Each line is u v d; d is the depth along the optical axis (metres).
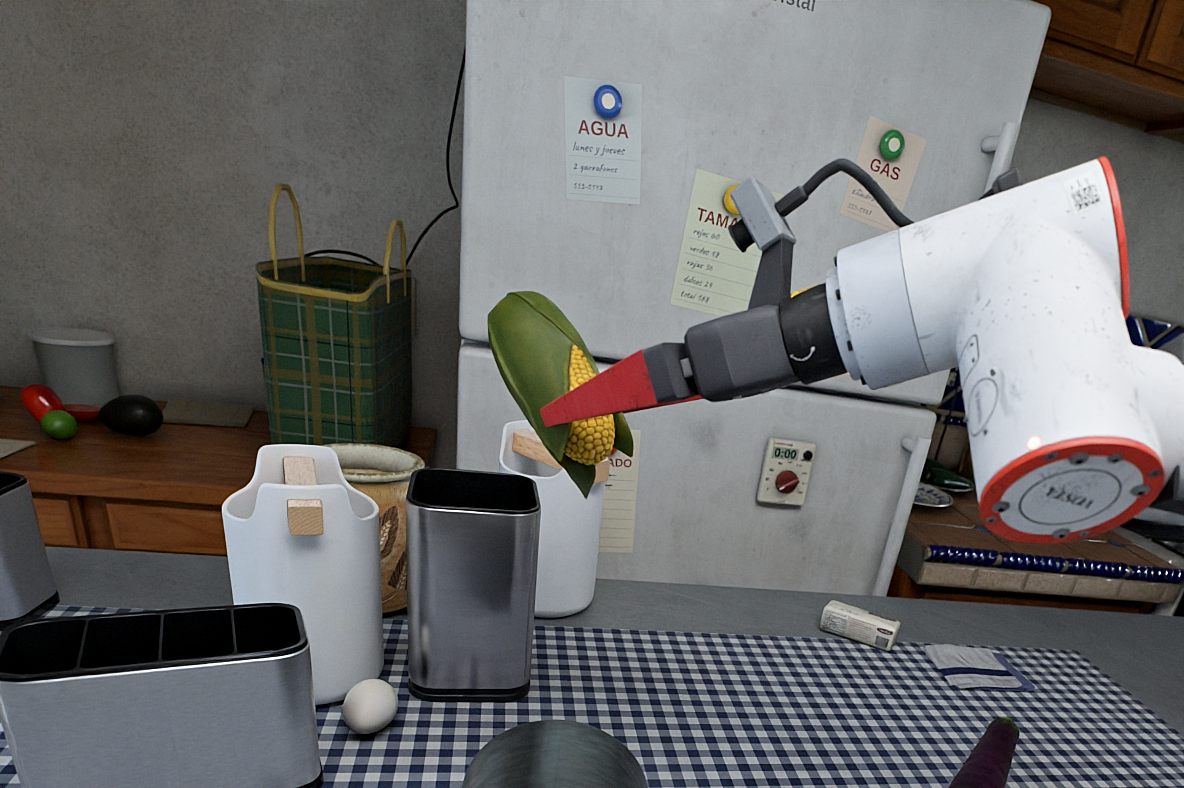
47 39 1.257
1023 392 0.341
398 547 0.834
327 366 1.187
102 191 1.379
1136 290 1.919
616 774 0.494
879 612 1.121
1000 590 1.532
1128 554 1.604
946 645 1.024
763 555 1.237
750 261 1.018
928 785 0.756
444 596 0.687
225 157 1.397
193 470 1.240
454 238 1.544
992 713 0.908
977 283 0.382
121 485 1.165
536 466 0.937
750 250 1.011
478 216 0.924
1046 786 0.790
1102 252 0.366
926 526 1.520
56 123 1.316
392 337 1.310
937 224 0.398
